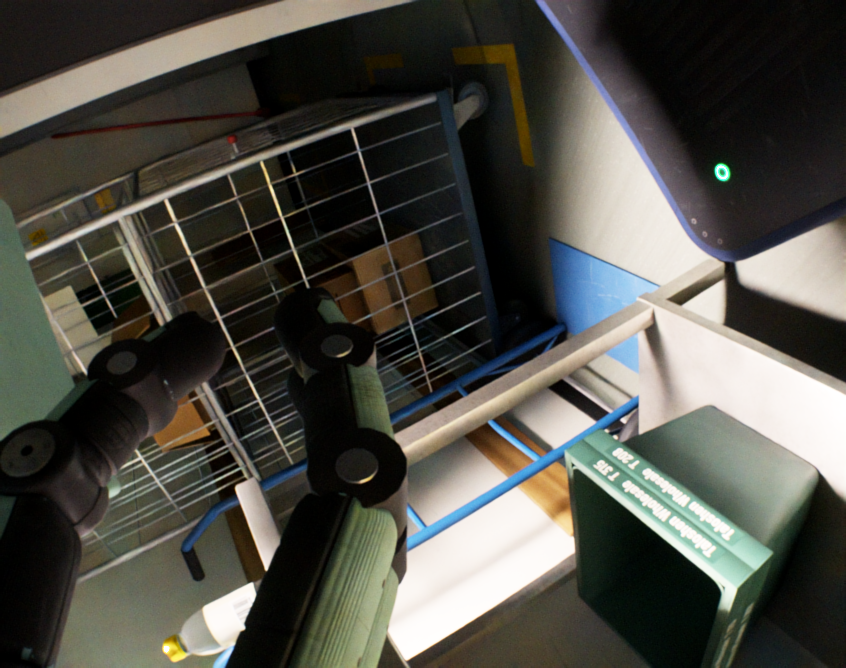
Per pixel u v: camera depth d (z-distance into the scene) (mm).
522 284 1643
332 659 94
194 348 179
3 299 385
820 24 403
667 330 846
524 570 1161
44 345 441
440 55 1445
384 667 474
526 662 981
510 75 1234
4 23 294
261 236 3302
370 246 1693
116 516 1572
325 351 154
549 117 1190
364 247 1699
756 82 487
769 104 486
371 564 110
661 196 1013
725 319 1003
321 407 140
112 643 1179
